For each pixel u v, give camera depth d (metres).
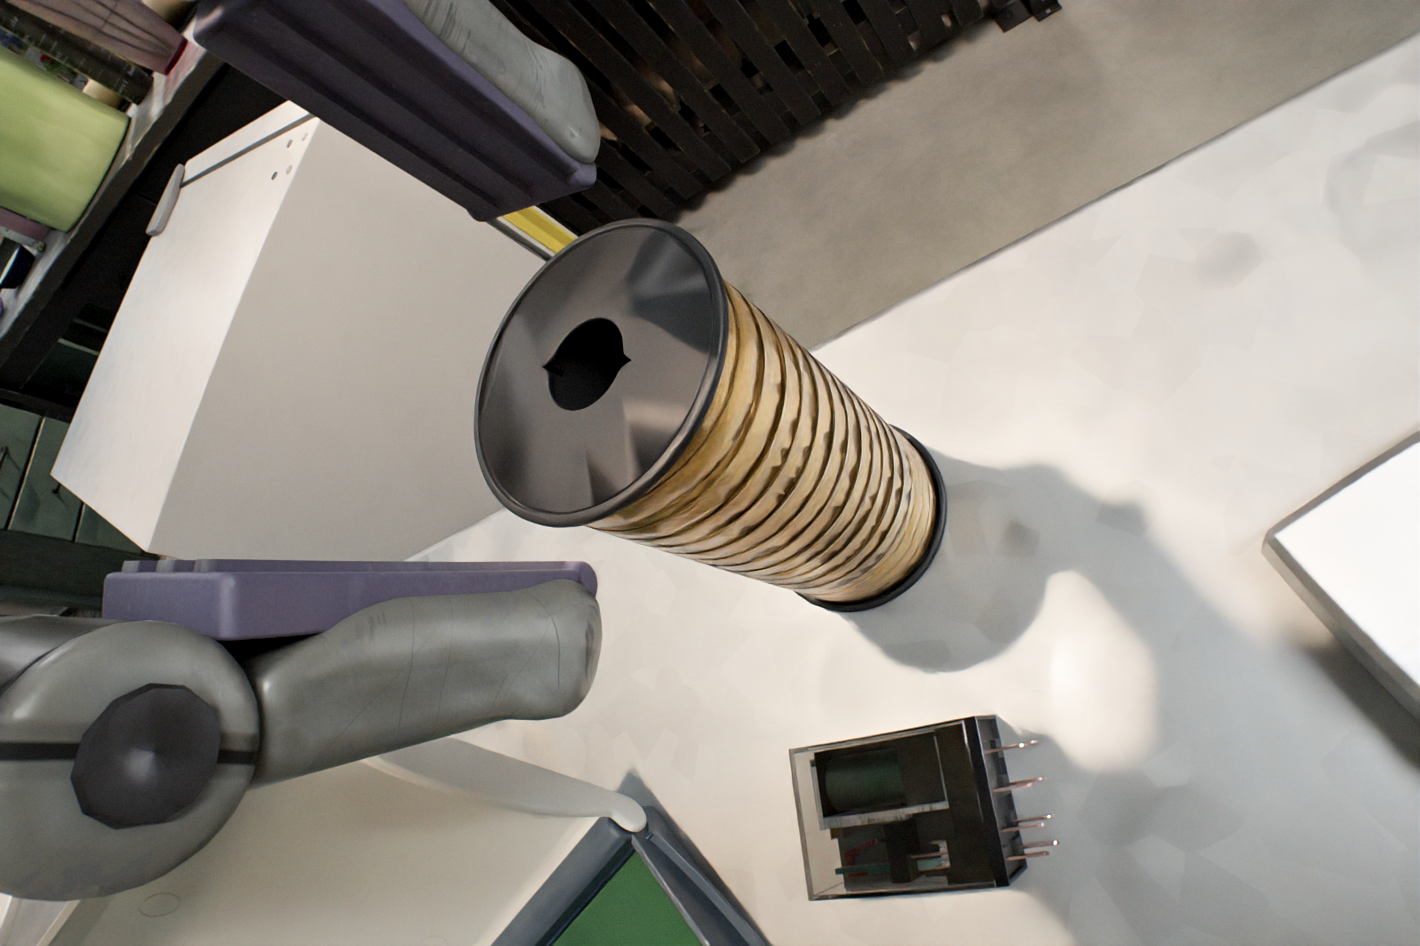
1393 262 0.113
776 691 0.155
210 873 0.127
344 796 0.132
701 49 1.203
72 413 1.755
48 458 2.518
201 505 0.560
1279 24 0.976
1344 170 0.122
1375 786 0.095
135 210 1.267
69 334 3.261
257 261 0.582
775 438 0.096
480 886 0.152
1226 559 0.115
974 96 1.253
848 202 1.338
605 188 1.434
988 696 0.131
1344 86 0.126
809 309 1.310
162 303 0.732
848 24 1.204
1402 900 0.091
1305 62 0.939
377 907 0.145
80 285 1.385
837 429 0.110
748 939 0.136
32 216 1.235
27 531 2.370
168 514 0.539
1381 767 0.095
